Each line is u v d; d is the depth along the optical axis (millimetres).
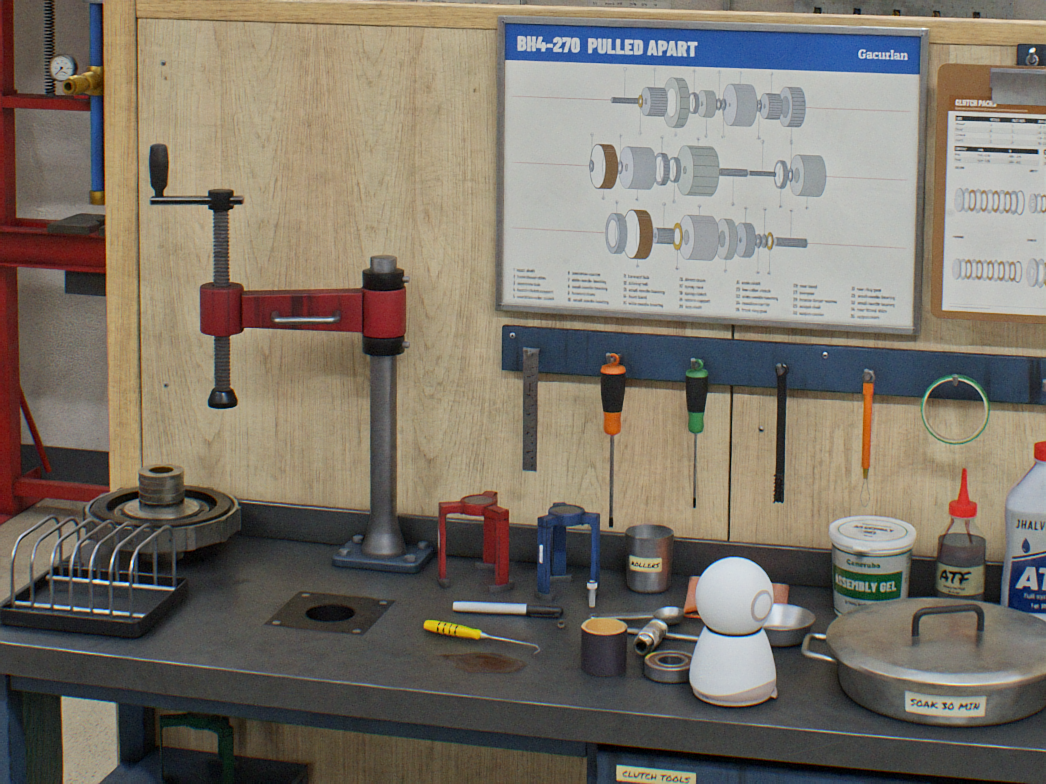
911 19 2718
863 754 2311
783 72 2746
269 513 2945
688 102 2776
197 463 2983
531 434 2813
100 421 6130
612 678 2463
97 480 6146
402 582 2780
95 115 2985
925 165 2730
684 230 2792
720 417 2816
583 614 2674
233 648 2532
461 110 2856
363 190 2895
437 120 2864
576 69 2804
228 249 2798
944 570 2664
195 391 2974
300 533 2937
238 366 2957
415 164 2876
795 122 2748
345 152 2896
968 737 2302
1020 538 2635
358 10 2873
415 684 2434
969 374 2722
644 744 2364
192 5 2924
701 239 2788
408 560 2822
